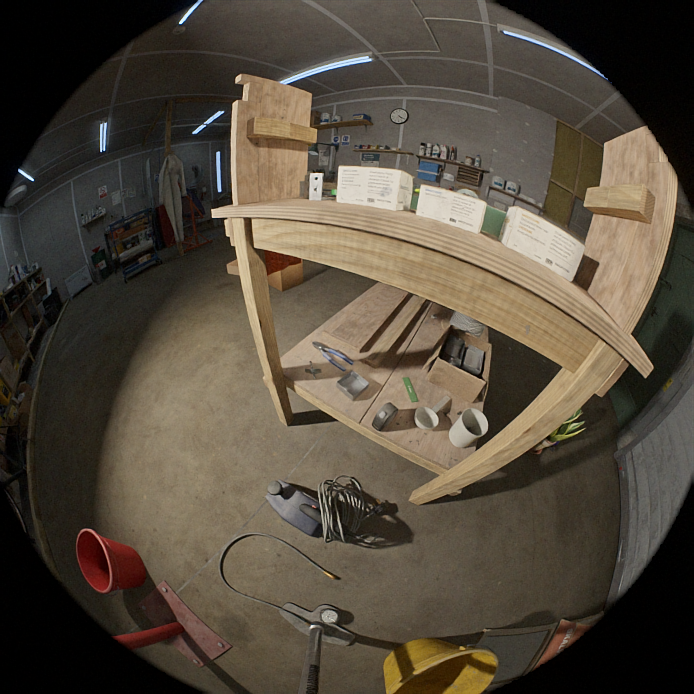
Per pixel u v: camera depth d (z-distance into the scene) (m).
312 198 0.309
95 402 0.650
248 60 0.626
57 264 1.092
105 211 1.731
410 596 0.338
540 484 0.585
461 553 0.441
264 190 0.323
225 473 0.634
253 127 0.204
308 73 1.123
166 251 2.938
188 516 0.464
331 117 2.122
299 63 0.893
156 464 0.570
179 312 1.389
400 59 0.751
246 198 0.302
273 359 0.581
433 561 0.436
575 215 1.219
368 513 0.590
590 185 0.798
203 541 0.411
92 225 1.591
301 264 1.682
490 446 0.315
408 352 0.784
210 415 0.809
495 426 0.861
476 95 0.996
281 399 0.704
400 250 0.225
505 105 0.862
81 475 0.320
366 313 0.927
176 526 0.415
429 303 1.097
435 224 0.192
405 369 0.717
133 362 0.946
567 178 1.000
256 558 0.419
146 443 0.620
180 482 0.553
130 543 0.258
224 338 1.201
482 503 0.584
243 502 0.567
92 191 1.178
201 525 0.456
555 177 1.115
